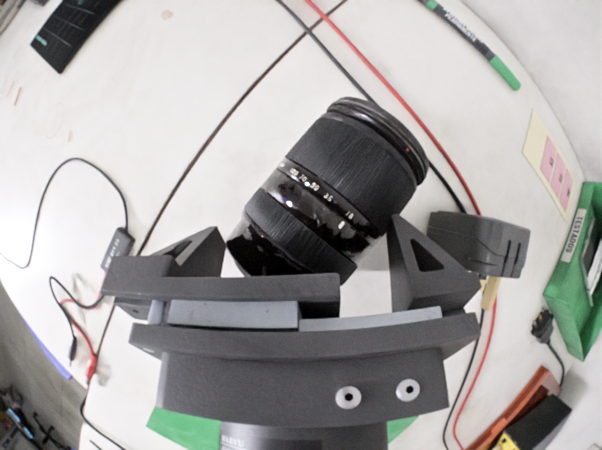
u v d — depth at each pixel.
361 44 0.164
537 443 0.143
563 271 0.190
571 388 0.219
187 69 0.157
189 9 0.148
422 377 0.055
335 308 0.076
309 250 0.111
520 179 0.188
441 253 0.103
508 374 0.221
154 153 0.163
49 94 0.141
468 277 0.093
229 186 0.171
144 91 0.156
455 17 0.152
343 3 0.158
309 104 0.168
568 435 0.141
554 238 0.202
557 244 0.203
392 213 0.121
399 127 0.108
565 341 0.224
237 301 0.073
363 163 0.108
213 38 0.155
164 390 0.057
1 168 0.140
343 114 0.119
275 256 0.113
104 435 0.184
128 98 0.155
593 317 0.219
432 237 0.167
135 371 0.182
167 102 0.159
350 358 0.061
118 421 0.189
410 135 0.109
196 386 0.058
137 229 0.169
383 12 0.161
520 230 0.114
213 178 0.169
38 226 0.158
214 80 0.160
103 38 0.141
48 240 0.161
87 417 0.187
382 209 0.115
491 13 0.147
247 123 0.166
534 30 0.119
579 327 0.233
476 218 0.122
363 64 0.166
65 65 0.134
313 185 0.111
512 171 0.186
